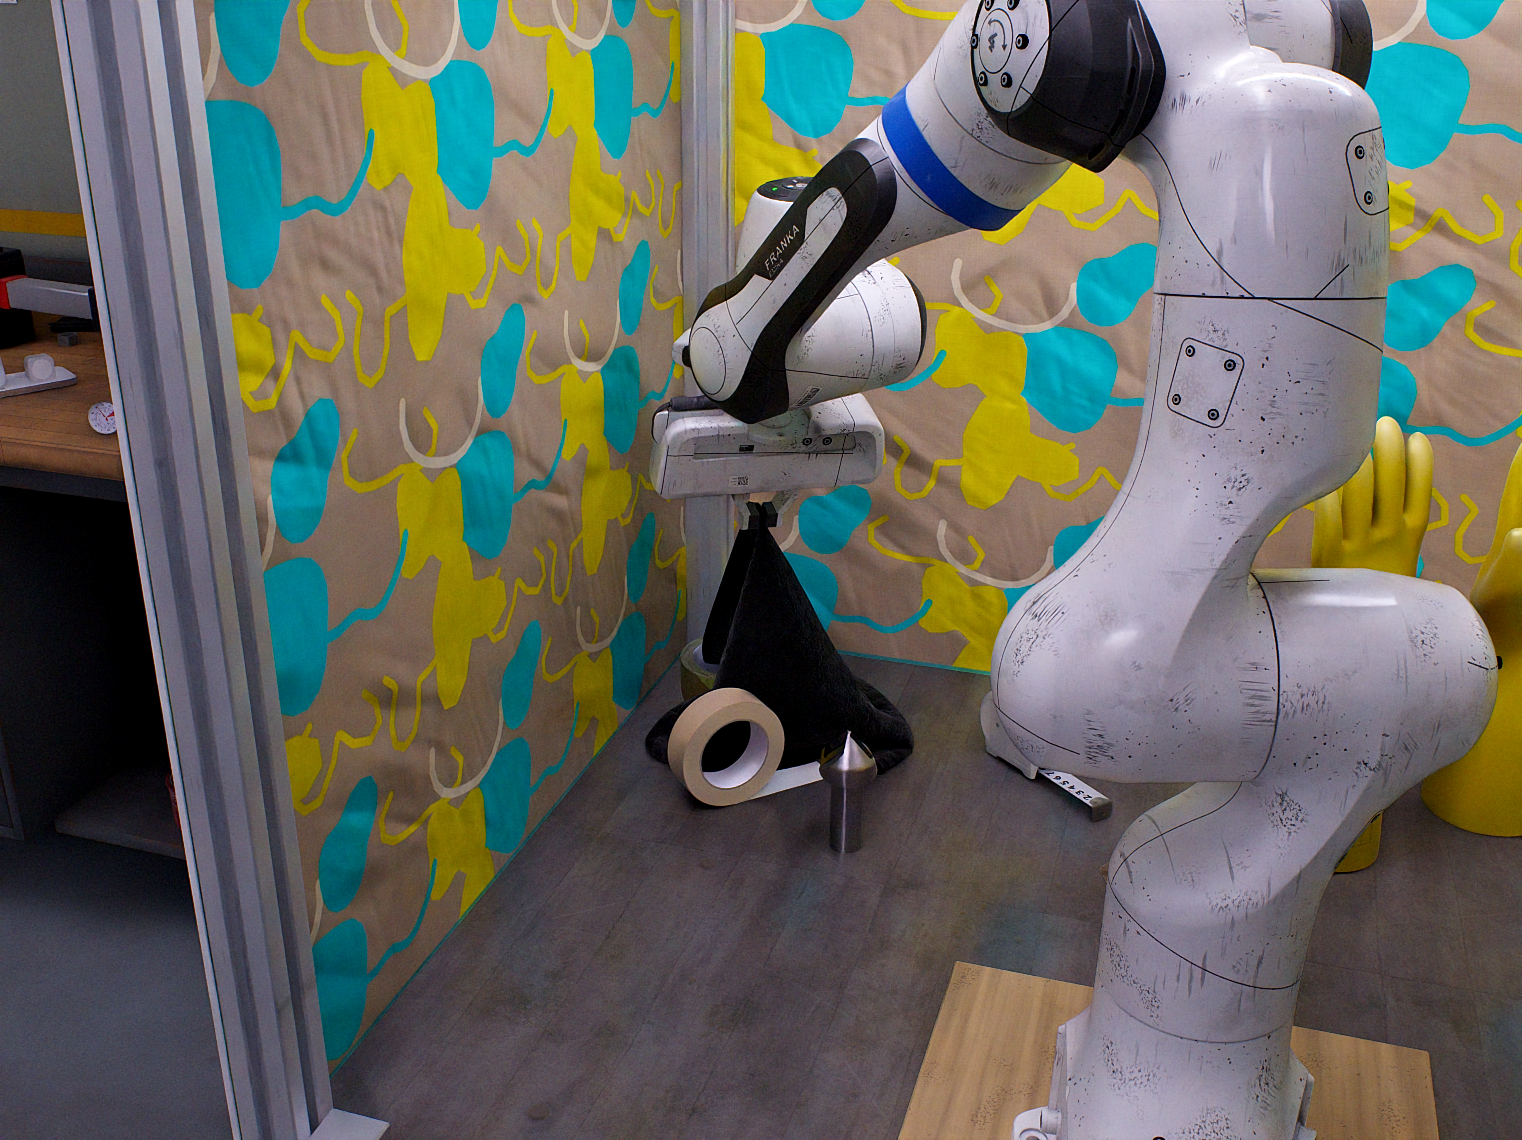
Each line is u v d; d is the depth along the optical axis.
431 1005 1.074
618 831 1.282
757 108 1.411
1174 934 0.801
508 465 1.146
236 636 0.778
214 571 0.755
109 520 2.474
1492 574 1.197
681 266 1.447
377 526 0.975
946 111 0.908
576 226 1.209
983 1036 1.031
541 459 1.200
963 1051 1.017
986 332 1.423
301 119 0.842
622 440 1.359
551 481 1.224
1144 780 0.773
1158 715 0.739
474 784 1.157
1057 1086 0.934
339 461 0.923
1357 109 0.696
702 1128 0.966
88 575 2.443
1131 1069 0.838
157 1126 2.106
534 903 1.187
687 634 1.597
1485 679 0.749
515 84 1.079
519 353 1.140
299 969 0.877
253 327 0.825
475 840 1.171
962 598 1.530
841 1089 0.999
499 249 1.088
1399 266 1.292
